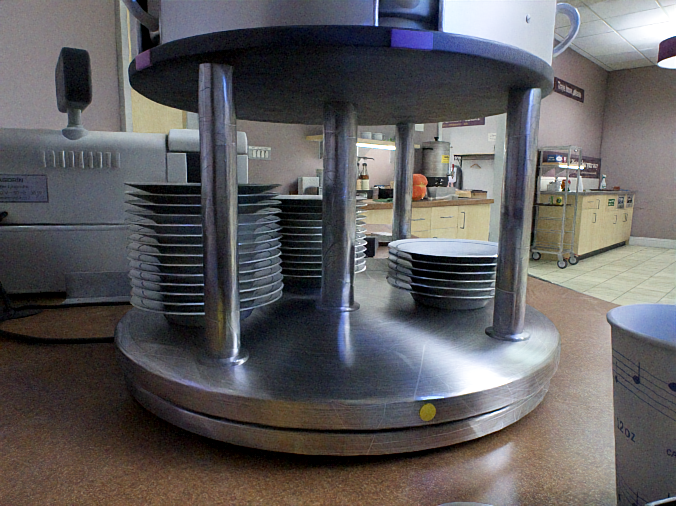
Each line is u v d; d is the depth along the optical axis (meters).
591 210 6.487
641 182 8.096
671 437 0.212
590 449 0.320
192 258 0.387
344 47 0.274
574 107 7.303
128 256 0.415
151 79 0.356
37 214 0.666
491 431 0.324
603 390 0.411
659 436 0.216
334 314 0.461
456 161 10.465
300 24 0.275
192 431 0.319
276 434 0.296
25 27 1.078
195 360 0.340
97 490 0.271
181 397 0.311
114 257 0.695
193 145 0.706
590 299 0.734
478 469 0.296
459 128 10.336
